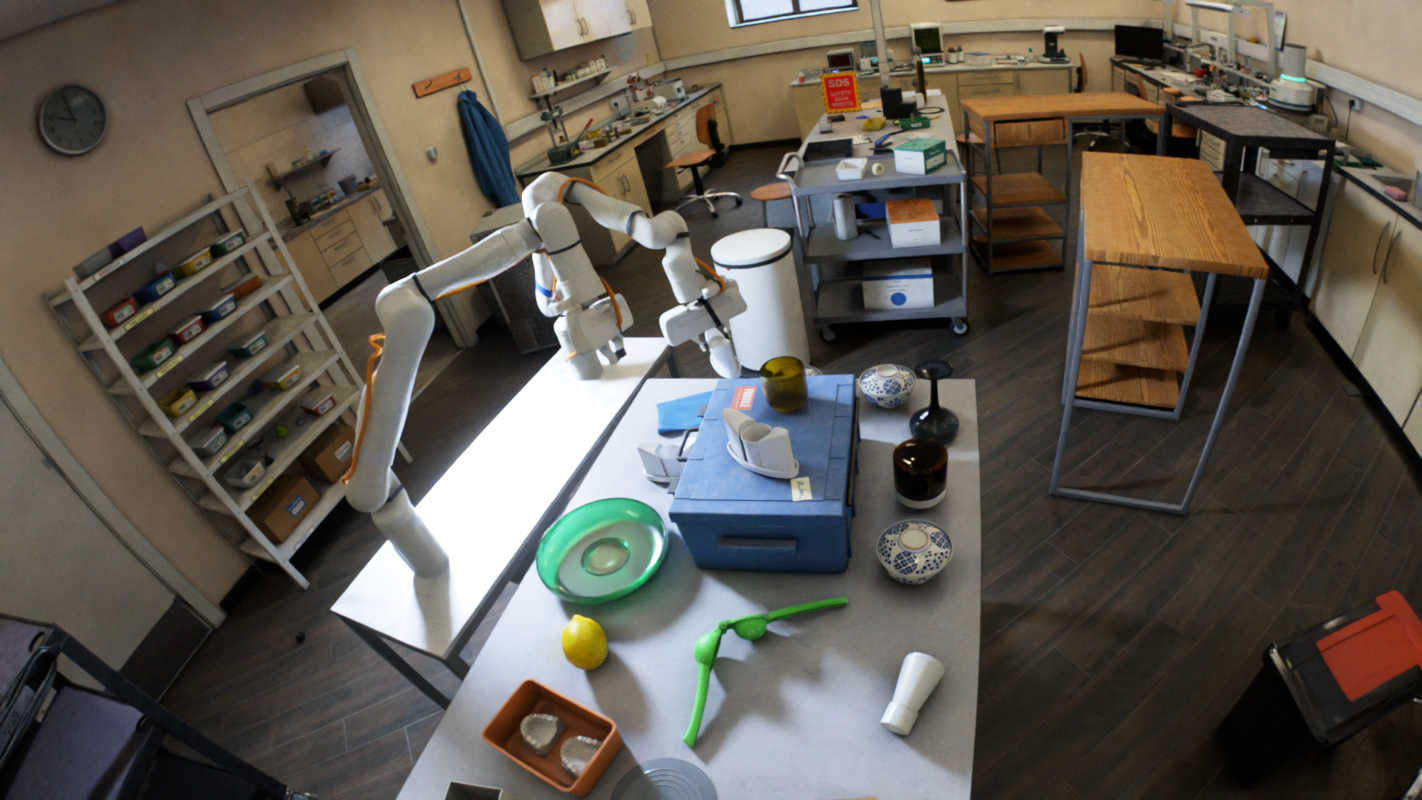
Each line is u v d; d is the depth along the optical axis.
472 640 2.008
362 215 5.887
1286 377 2.189
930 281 2.864
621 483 1.286
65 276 1.601
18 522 1.413
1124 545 1.787
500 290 3.427
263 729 1.755
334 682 1.916
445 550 1.351
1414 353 1.563
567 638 0.900
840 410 1.087
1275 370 2.243
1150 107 2.660
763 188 3.857
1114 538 1.820
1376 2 1.765
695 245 4.639
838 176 2.672
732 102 6.677
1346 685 0.820
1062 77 4.982
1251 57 3.309
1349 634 0.886
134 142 1.797
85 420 1.713
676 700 0.855
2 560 1.329
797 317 2.785
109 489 1.802
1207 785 1.114
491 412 3.242
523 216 3.257
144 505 1.950
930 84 5.424
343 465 2.682
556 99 4.738
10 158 1.295
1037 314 2.988
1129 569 1.710
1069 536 1.877
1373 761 0.946
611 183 4.435
